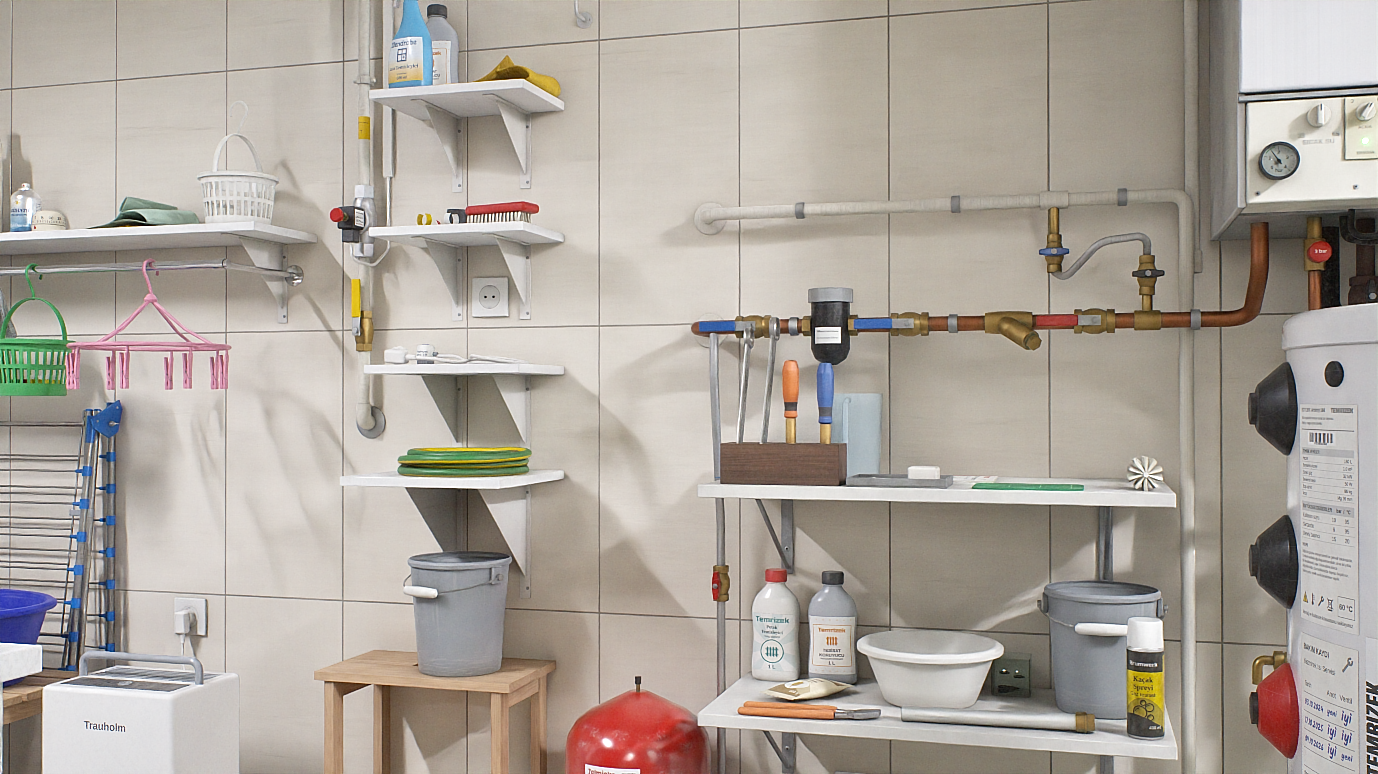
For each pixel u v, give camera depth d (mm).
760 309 2688
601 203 2789
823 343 2493
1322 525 1322
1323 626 1321
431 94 2662
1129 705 2158
